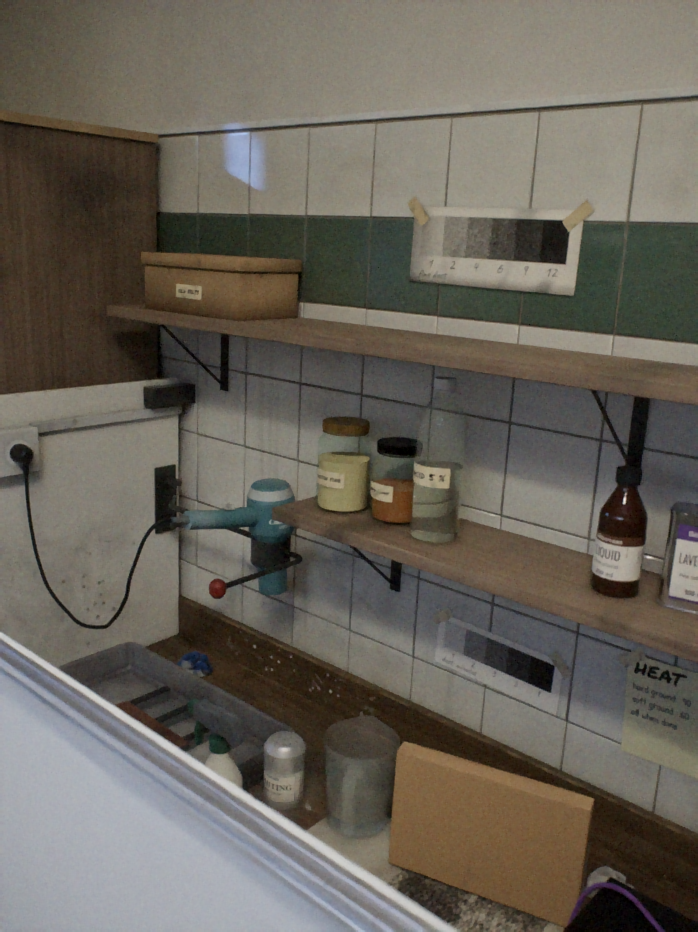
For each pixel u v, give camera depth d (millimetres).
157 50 1785
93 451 1737
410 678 1585
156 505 1878
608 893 1110
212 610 1933
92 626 1563
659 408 1201
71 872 748
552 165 1248
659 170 1150
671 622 1072
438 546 1306
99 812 698
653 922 1054
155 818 641
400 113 1404
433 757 1234
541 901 1192
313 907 533
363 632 1645
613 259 1211
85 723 649
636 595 1153
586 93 1207
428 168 1388
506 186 1302
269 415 1723
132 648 1821
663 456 1208
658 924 1051
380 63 1427
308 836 531
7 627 1669
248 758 1438
